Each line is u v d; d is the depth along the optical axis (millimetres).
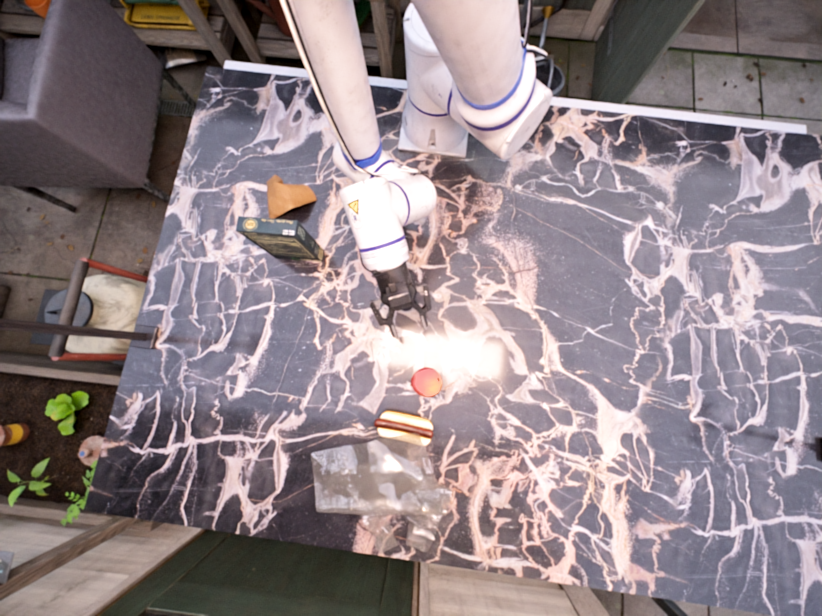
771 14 1981
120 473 791
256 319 851
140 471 792
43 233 1777
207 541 1191
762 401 810
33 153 1234
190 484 786
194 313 854
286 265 874
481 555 757
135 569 1030
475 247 880
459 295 858
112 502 781
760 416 804
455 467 789
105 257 1753
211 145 934
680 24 1156
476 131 668
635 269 867
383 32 1517
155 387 824
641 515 769
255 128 942
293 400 817
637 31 1457
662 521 767
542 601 1083
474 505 775
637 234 883
